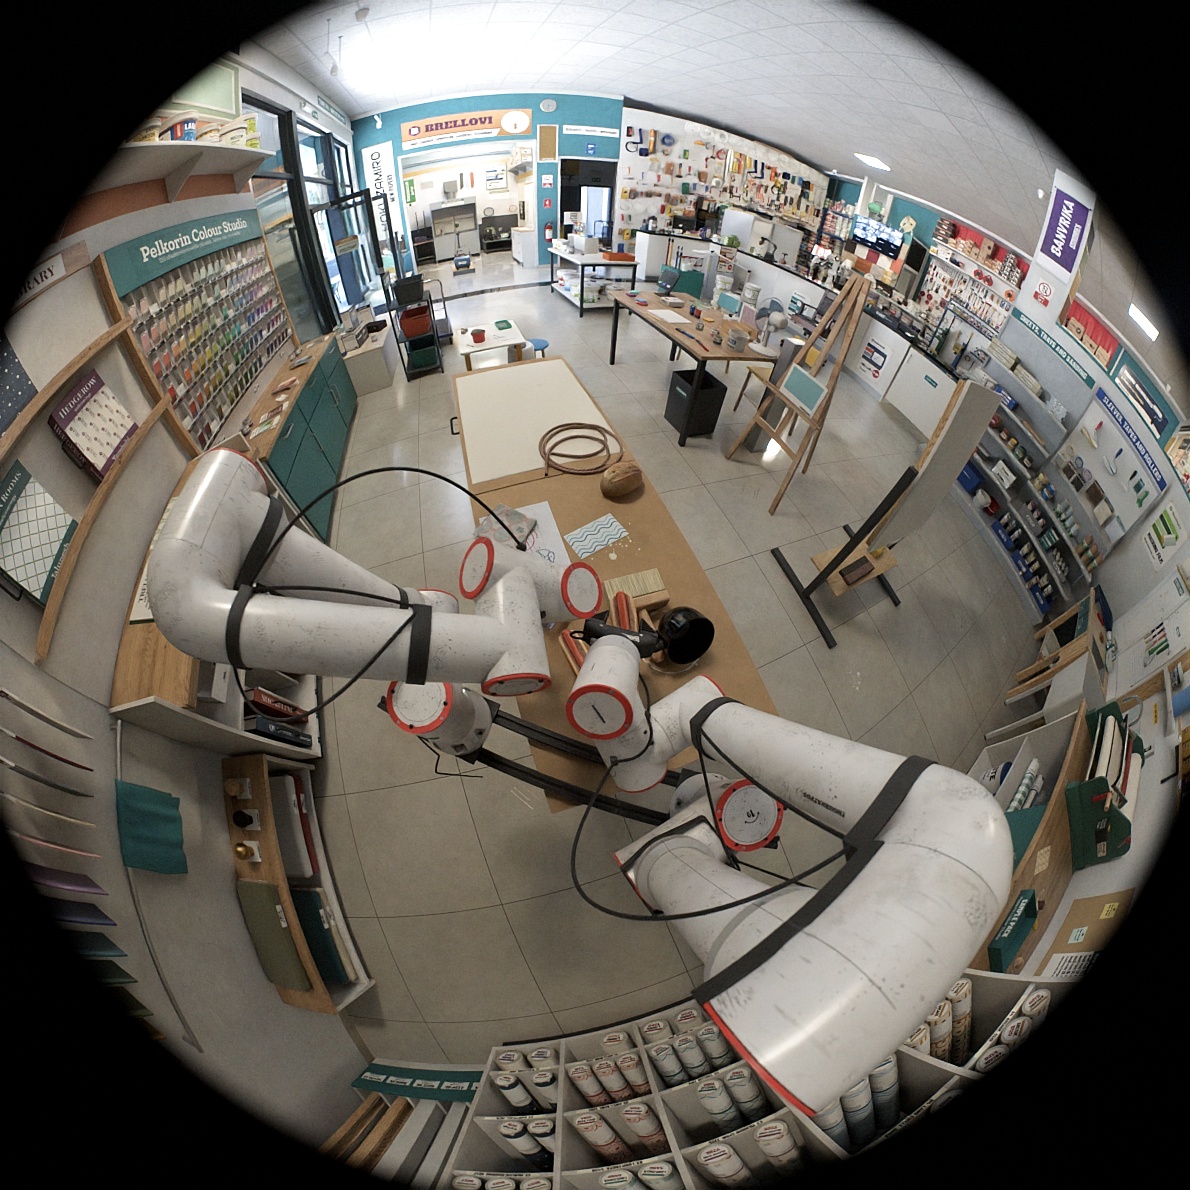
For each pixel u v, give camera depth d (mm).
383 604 491
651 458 2388
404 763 1329
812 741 263
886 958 60
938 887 74
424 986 756
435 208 5784
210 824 644
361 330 2593
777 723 317
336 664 281
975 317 2365
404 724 485
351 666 289
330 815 1145
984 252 2144
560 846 1196
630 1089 341
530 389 1417
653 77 1740
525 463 1152
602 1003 784
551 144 3512
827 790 215
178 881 335
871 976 56
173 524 201
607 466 1139
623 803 622
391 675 314
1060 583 1398
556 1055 525
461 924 969
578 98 2621
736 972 104
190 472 940
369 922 897
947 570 2019
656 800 1307
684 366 3239
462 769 1343
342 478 2251
